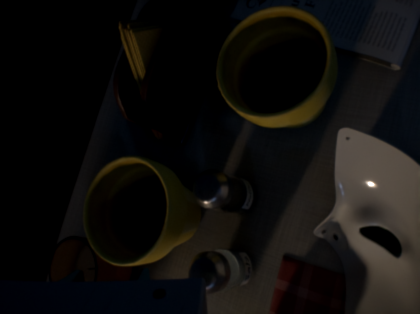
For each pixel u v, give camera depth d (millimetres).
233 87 342
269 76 386
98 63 960
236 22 440
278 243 368
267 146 392
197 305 158
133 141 471
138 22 347
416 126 334
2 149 1141
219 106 427
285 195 374
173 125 413
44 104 1024
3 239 996
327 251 347
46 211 939
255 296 367
